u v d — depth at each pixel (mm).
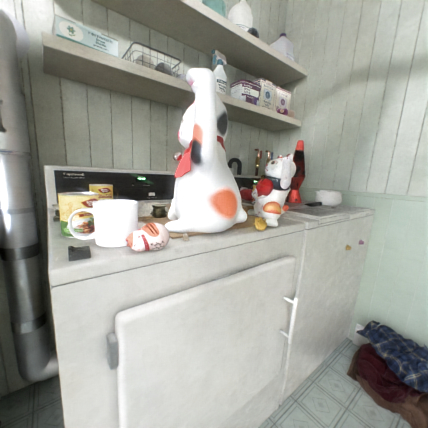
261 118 1281
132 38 954
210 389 526
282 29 1496
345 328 1224
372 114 1149
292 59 1378
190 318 442
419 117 1007
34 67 782
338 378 1058
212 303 474
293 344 844
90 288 345
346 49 1223
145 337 385
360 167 1211
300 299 808
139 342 379
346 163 1266
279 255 664
